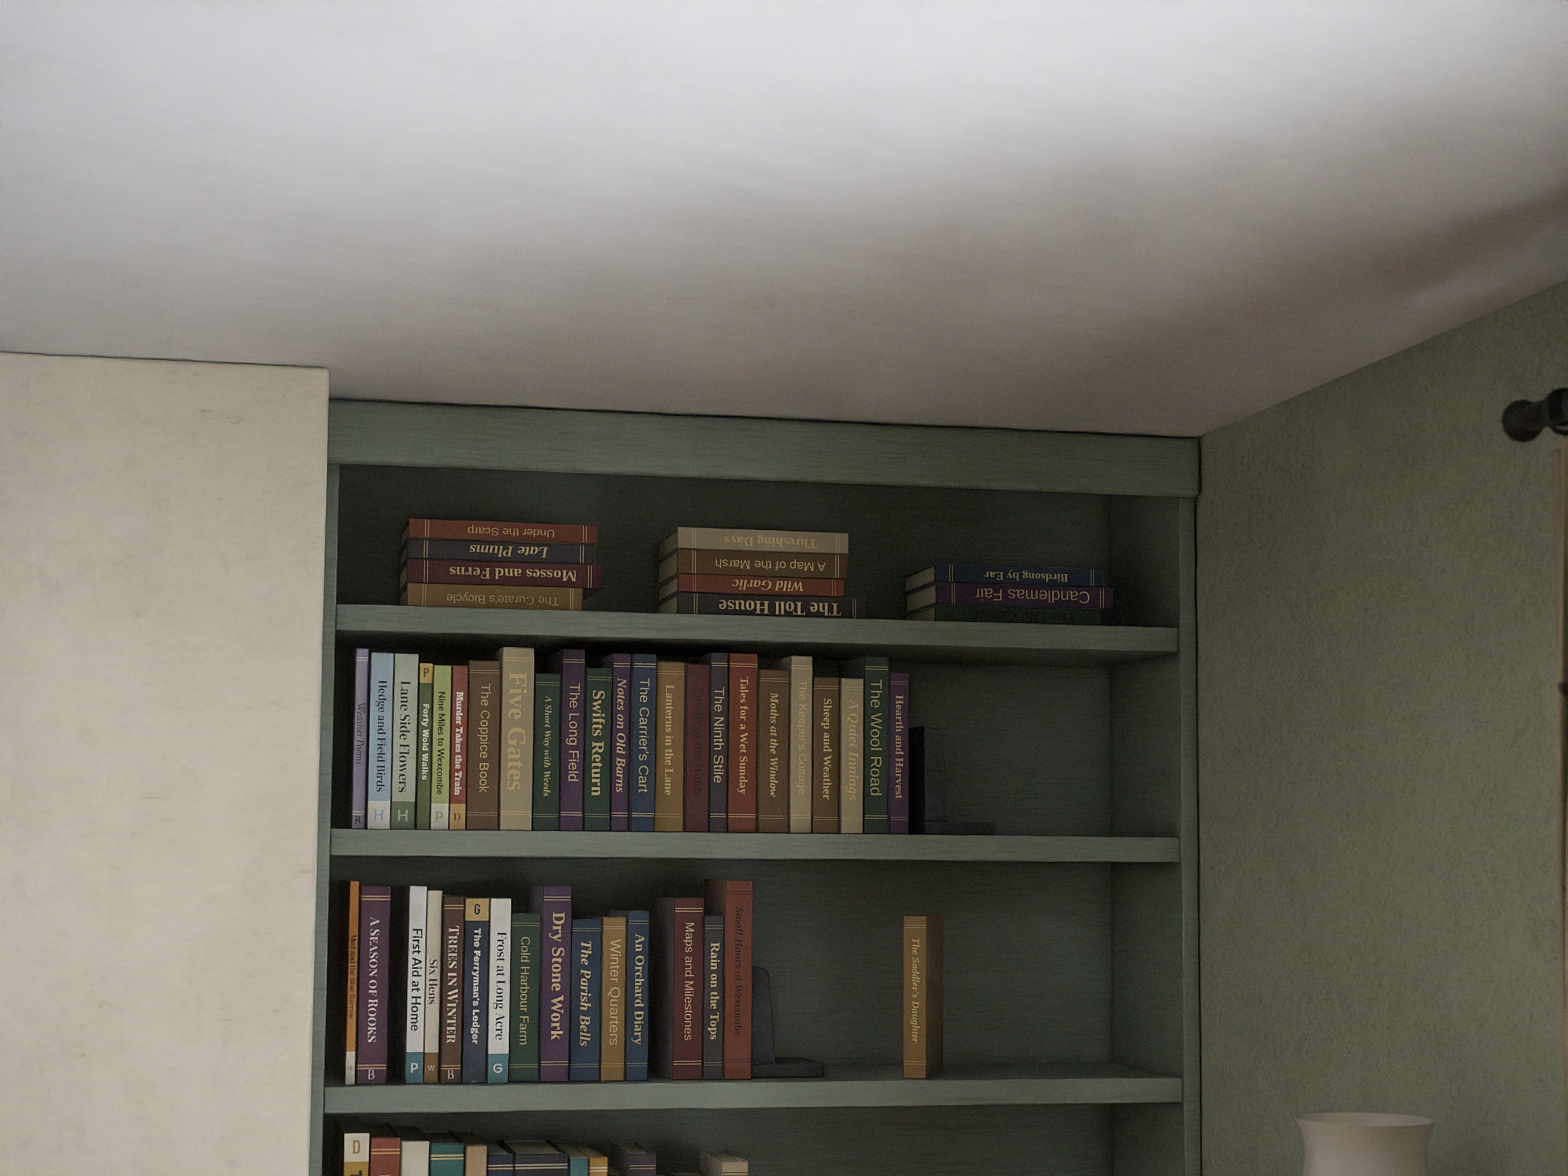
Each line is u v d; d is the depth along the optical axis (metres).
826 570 2.993
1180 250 2.138
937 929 3.023
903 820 2.960
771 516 3.185
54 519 2.576
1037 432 2.995
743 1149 3.100
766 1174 3.103
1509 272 2.208
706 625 2.912
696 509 3.165
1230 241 2.106
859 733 2.959
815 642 2.940
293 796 2.599
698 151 1.854
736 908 2.918
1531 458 2.283
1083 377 2.686
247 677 2.601
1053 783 3.229
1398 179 1.916
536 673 2.895
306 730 2.608
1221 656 2.962
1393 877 2.521
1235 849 2.905
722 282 2.265
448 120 1.781
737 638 2.919
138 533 2.592
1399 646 2.523
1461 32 1.582
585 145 1.841
